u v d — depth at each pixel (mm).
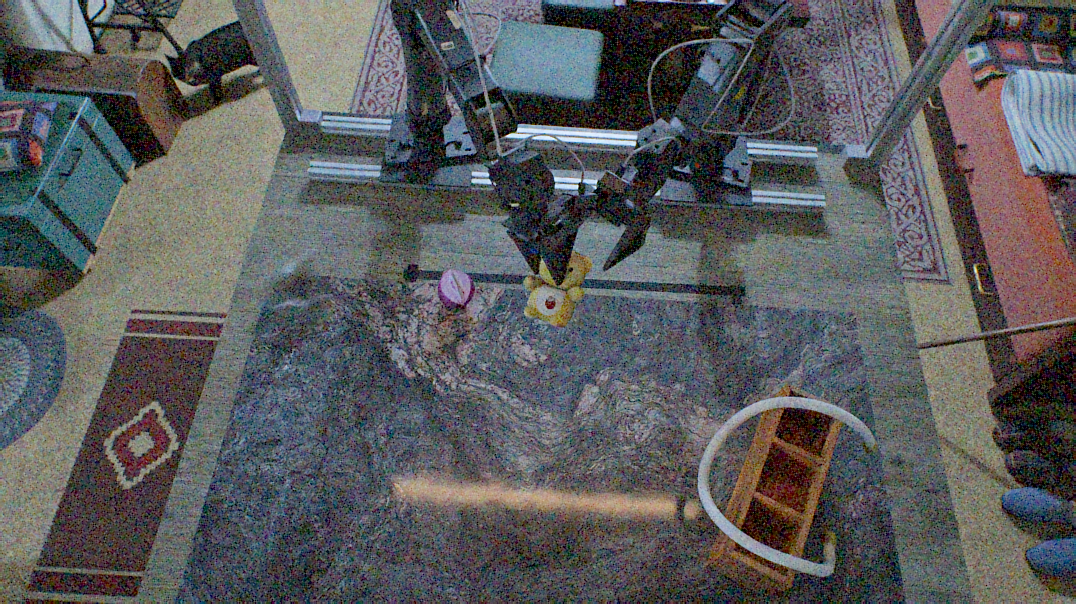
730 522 1077
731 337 1319
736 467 1198
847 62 2890
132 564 1891
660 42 2682
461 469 1187
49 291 2300
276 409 1233
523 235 1085
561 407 1245
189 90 2750
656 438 1220
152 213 2460
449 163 1466
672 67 2581
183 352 2198
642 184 1185
